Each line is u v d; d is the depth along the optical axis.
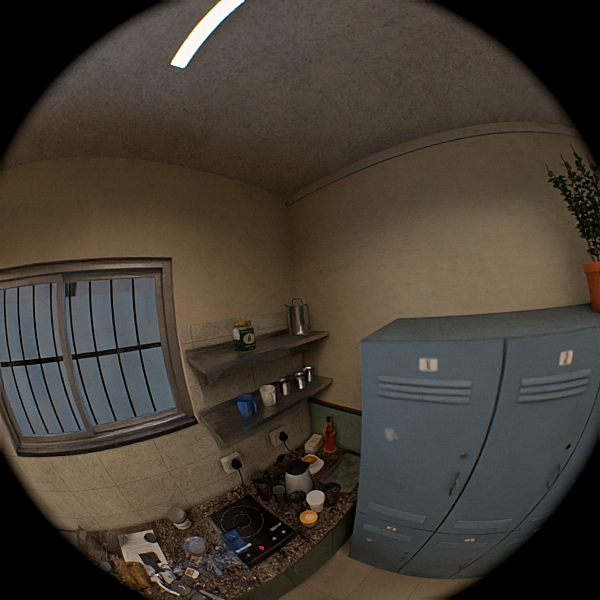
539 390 0.187
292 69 0.342
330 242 1.104
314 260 1.195
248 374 0.993
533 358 0.216
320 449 1.146
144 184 0.626
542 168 0.236
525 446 0.176
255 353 0.772
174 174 0.732
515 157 0.334
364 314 0.999
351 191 0.971
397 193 0.801
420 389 0.420
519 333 0.270
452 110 0.397
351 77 0.370
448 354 0.375
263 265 1.133
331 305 1.138
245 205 1.055
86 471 0.279
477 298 0.610
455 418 0.349
